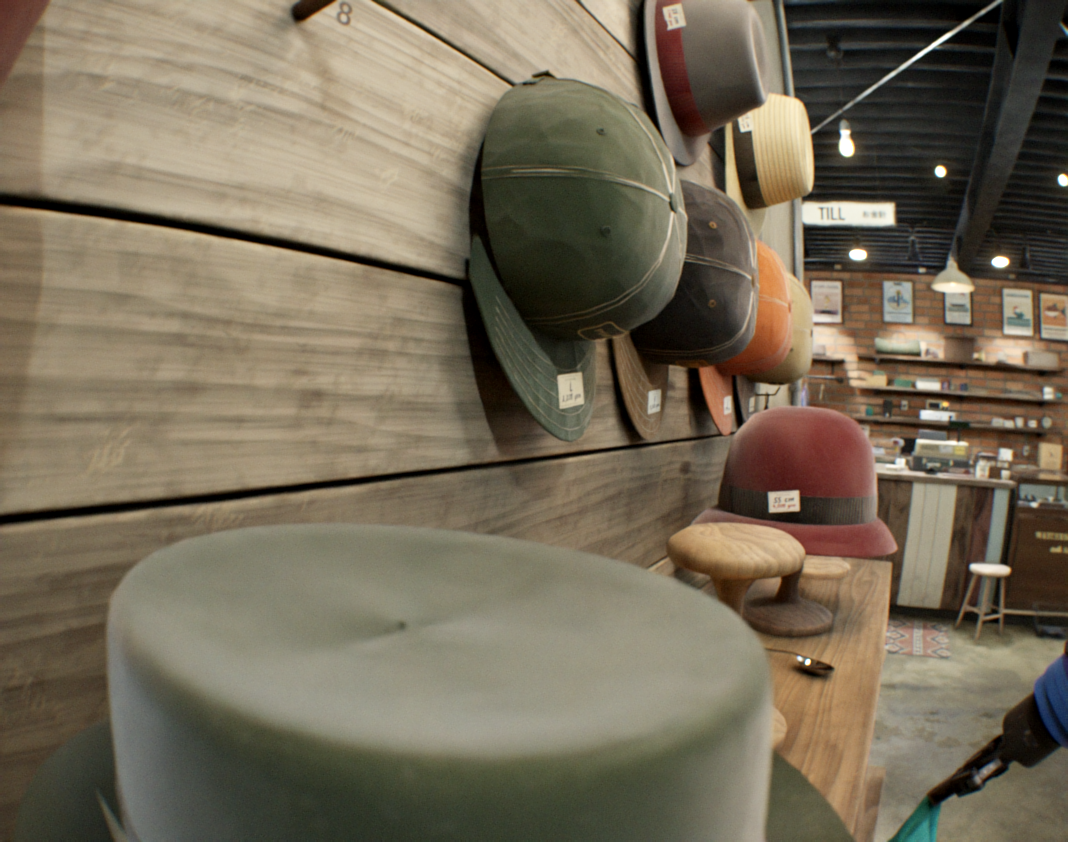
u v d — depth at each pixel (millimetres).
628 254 380
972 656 2861
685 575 858
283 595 176
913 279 5337
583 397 470
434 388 394
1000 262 4284
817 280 5820
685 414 799
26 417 185
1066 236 3926
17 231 172
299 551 213
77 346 203
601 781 87
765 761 116
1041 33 1366
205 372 258
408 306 368
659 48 628
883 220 3267
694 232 557
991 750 490
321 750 85
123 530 225
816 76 2660
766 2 1441
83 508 225
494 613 183
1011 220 4025
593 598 187
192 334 250
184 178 233
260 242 291
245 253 269
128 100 201
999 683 2471
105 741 184
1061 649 2716
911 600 3622
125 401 224
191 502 263
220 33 231
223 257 259
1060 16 1220
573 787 85
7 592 176
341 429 331
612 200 367
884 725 2271
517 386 412
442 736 96
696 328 575
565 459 542
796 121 862
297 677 126
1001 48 1837
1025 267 4155
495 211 382
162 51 208
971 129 2747
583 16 519
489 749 89
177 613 140
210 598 160
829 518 668
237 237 277
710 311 564
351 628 162
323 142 298
